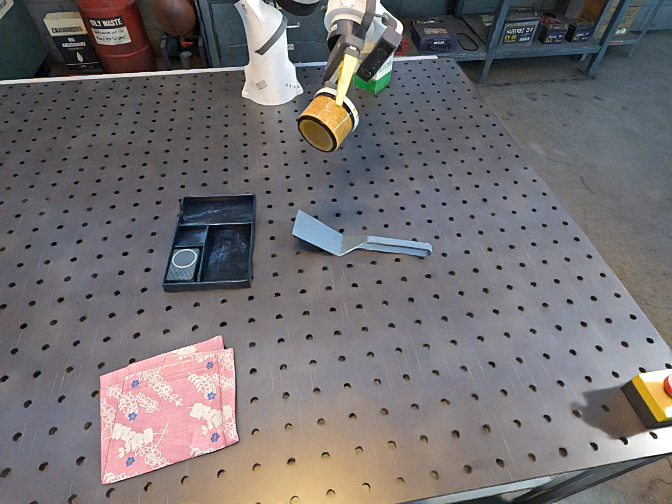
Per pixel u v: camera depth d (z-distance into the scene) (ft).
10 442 2.012
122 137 3.649
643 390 2.089
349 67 2.063
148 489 1.927
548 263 2.800
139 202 3.118
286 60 3.862
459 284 2.673
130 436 2.022
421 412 2.139
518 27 9.197
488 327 2.471
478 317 2.515
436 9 10.649
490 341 2.411
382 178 3.347
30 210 3.043
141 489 1.892
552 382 2.256
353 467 1.966
